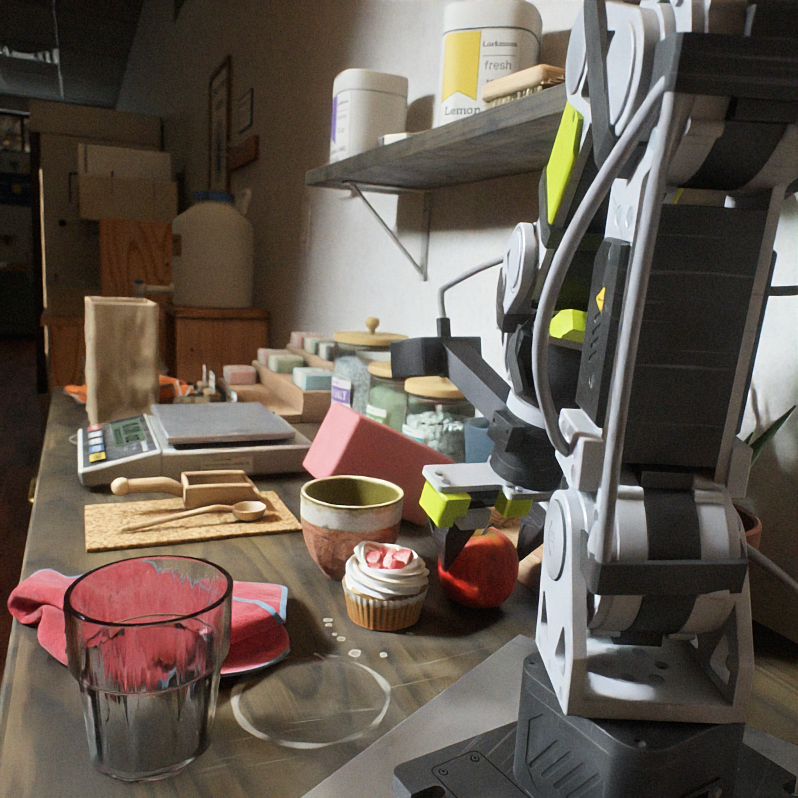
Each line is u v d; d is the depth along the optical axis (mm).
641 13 255
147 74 5250
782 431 558
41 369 4332
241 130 2324
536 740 331
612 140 273
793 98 234
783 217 554
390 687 457
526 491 503
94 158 3376
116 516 713
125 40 6406
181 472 827
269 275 2041
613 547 293
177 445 848
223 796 356
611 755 292
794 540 551
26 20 6008
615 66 273
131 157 3439
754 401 581
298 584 596
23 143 9298
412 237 1166
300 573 617
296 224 1780
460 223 1019
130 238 2892
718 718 302
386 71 1249
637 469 308
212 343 1934
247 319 1961
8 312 8956
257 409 997
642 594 288
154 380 1115
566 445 322
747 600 304
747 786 350
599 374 302
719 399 299
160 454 812
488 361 957
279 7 1883
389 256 1254
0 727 398
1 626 2220
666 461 307
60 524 697
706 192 621
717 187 277
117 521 699
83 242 4296
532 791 334
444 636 525
